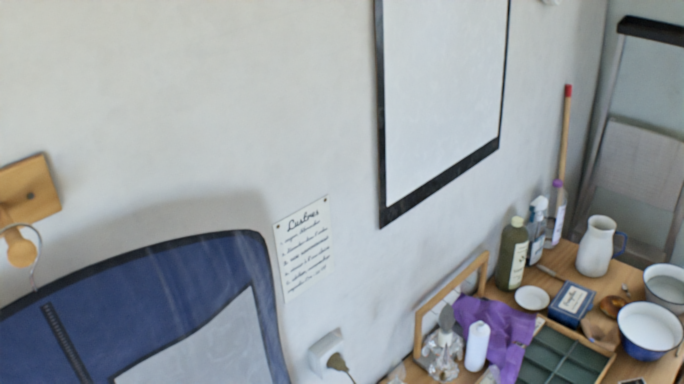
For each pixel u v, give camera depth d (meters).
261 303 0.722
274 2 0.703
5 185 0.500
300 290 0.953
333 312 1.059
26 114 0.509
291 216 0.871
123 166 0.618
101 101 0.570
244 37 0.687
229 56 0.680
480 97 1.201
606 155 1.814
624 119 1.867
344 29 0.819
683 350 1.280
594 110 1.948
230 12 0.658
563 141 1.701
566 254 1.714
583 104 1.830
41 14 0.486
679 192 1.641
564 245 1.759
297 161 0.841
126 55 0.574
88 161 0.581
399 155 1.031
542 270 1.646
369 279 1.118
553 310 1.426
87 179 0.587
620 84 1.826
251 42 0.699
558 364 1.278
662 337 1.277
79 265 0.612
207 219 0.743
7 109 0.491
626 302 1.450
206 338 0.633
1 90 0.480
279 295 0.916
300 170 0.853
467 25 1.062
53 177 0.554
